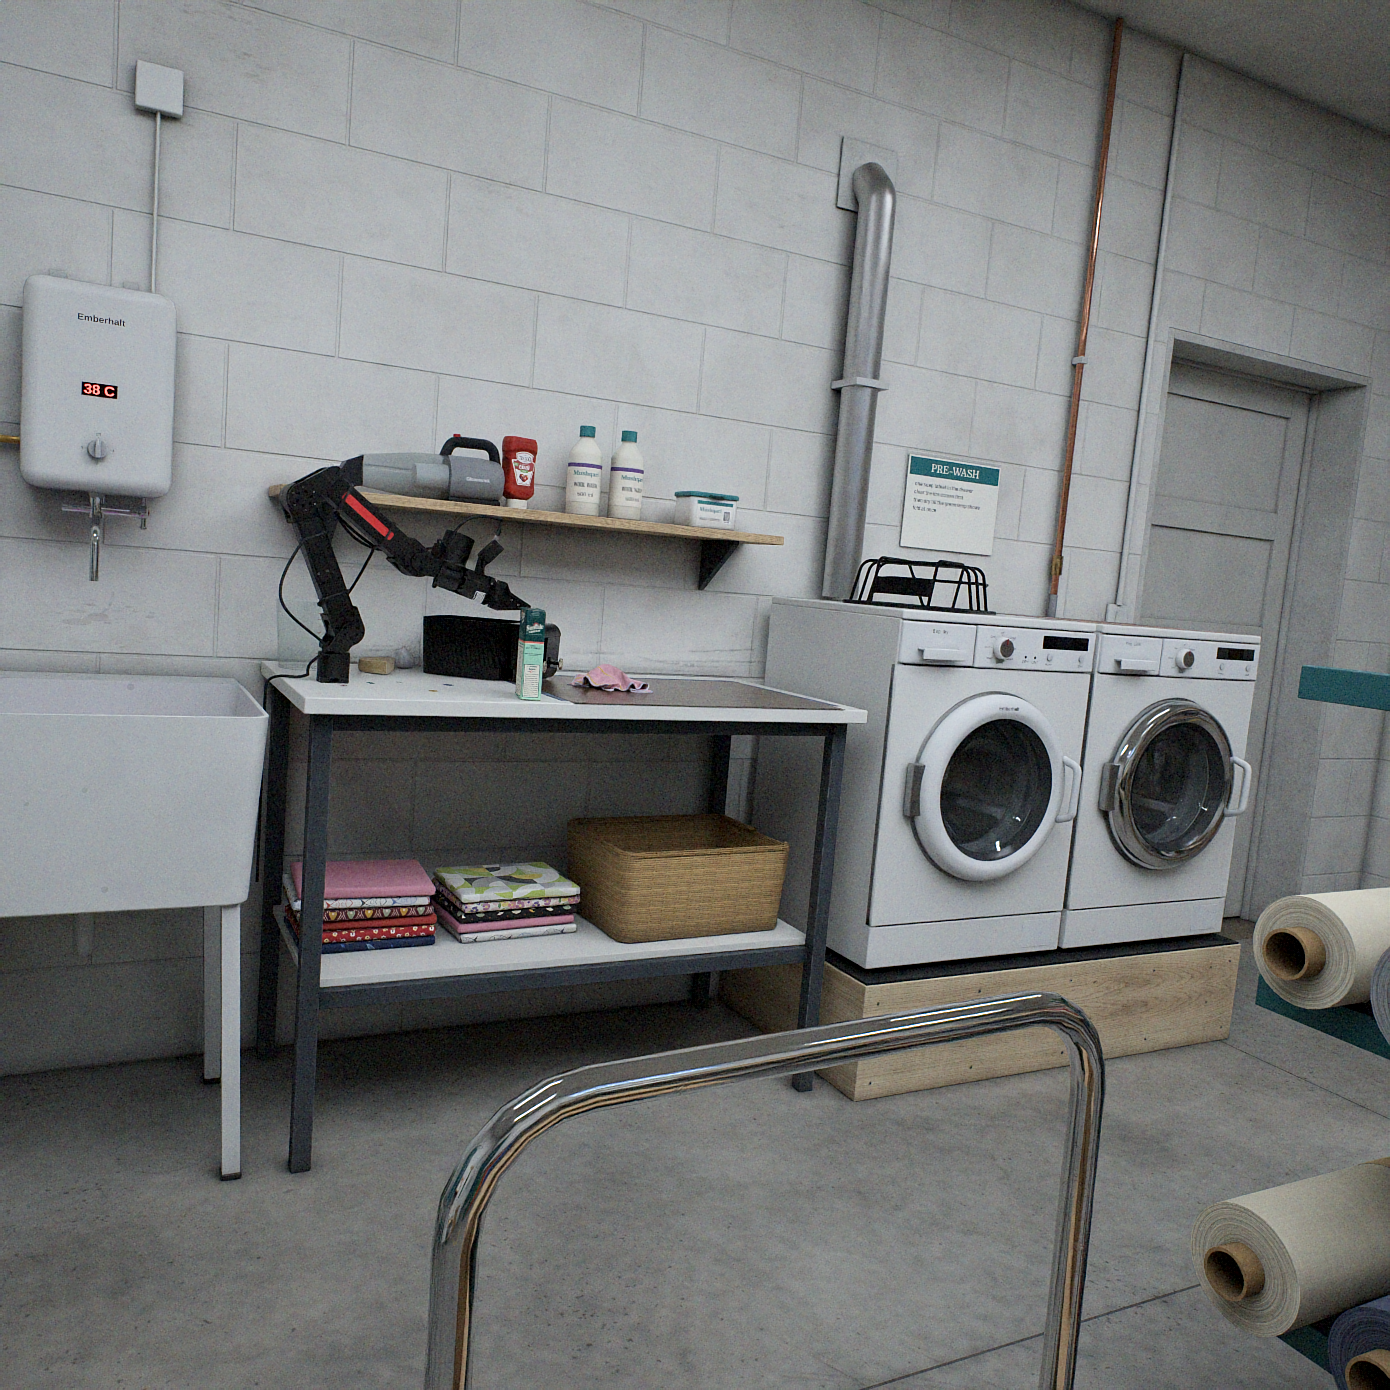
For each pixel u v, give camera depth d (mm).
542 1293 1842
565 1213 2074
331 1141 2257
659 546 2945
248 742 1978
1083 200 3433
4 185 2211
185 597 2452
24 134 2215
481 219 2632
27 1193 1998
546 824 2902
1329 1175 1401
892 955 2676
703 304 2913
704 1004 3114
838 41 2990
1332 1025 1316
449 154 2581
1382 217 4063
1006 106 3260
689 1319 1808
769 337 3011
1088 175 3429
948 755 2612
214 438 2437
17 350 2256
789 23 2920
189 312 2385
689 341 2908
